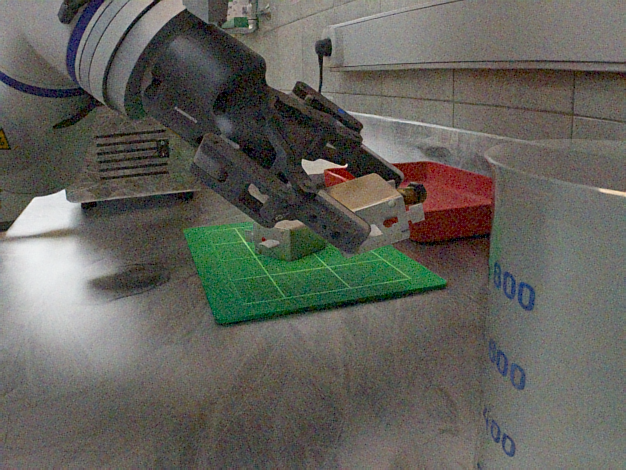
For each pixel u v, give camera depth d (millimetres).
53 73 354
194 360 311
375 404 265
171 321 363
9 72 348
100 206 709
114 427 246
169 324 358
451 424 245
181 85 314
